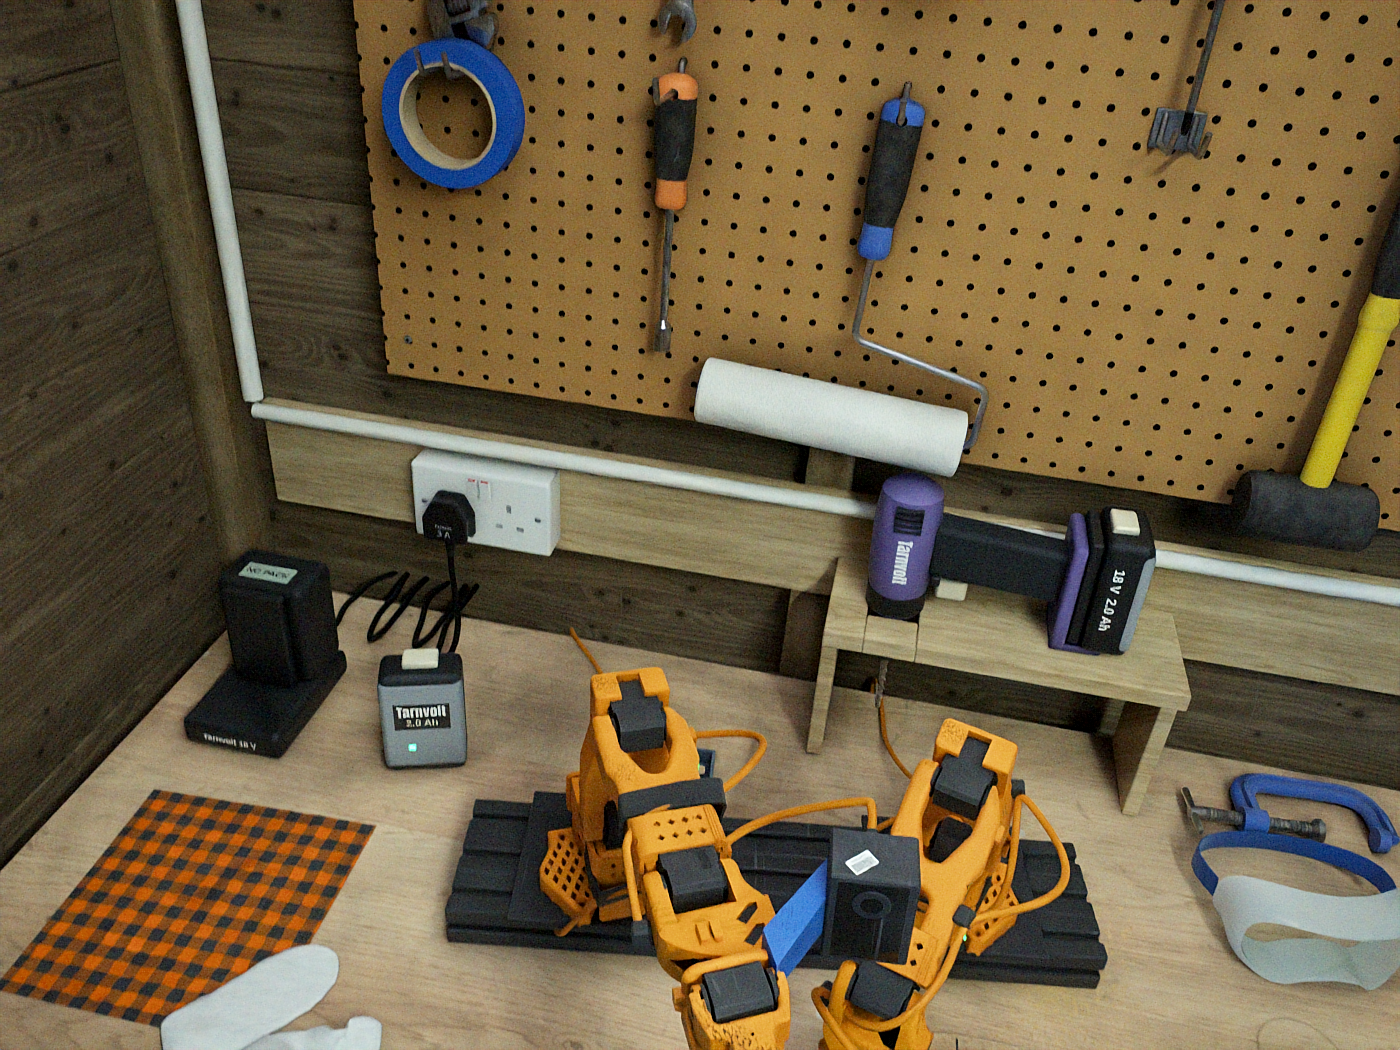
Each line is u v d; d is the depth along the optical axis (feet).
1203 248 2.925
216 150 3.337
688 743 2.354
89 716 3.720
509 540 3.791
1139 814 3.567
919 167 2.968
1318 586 3.317
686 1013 1.851
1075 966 2.967
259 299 3.860
